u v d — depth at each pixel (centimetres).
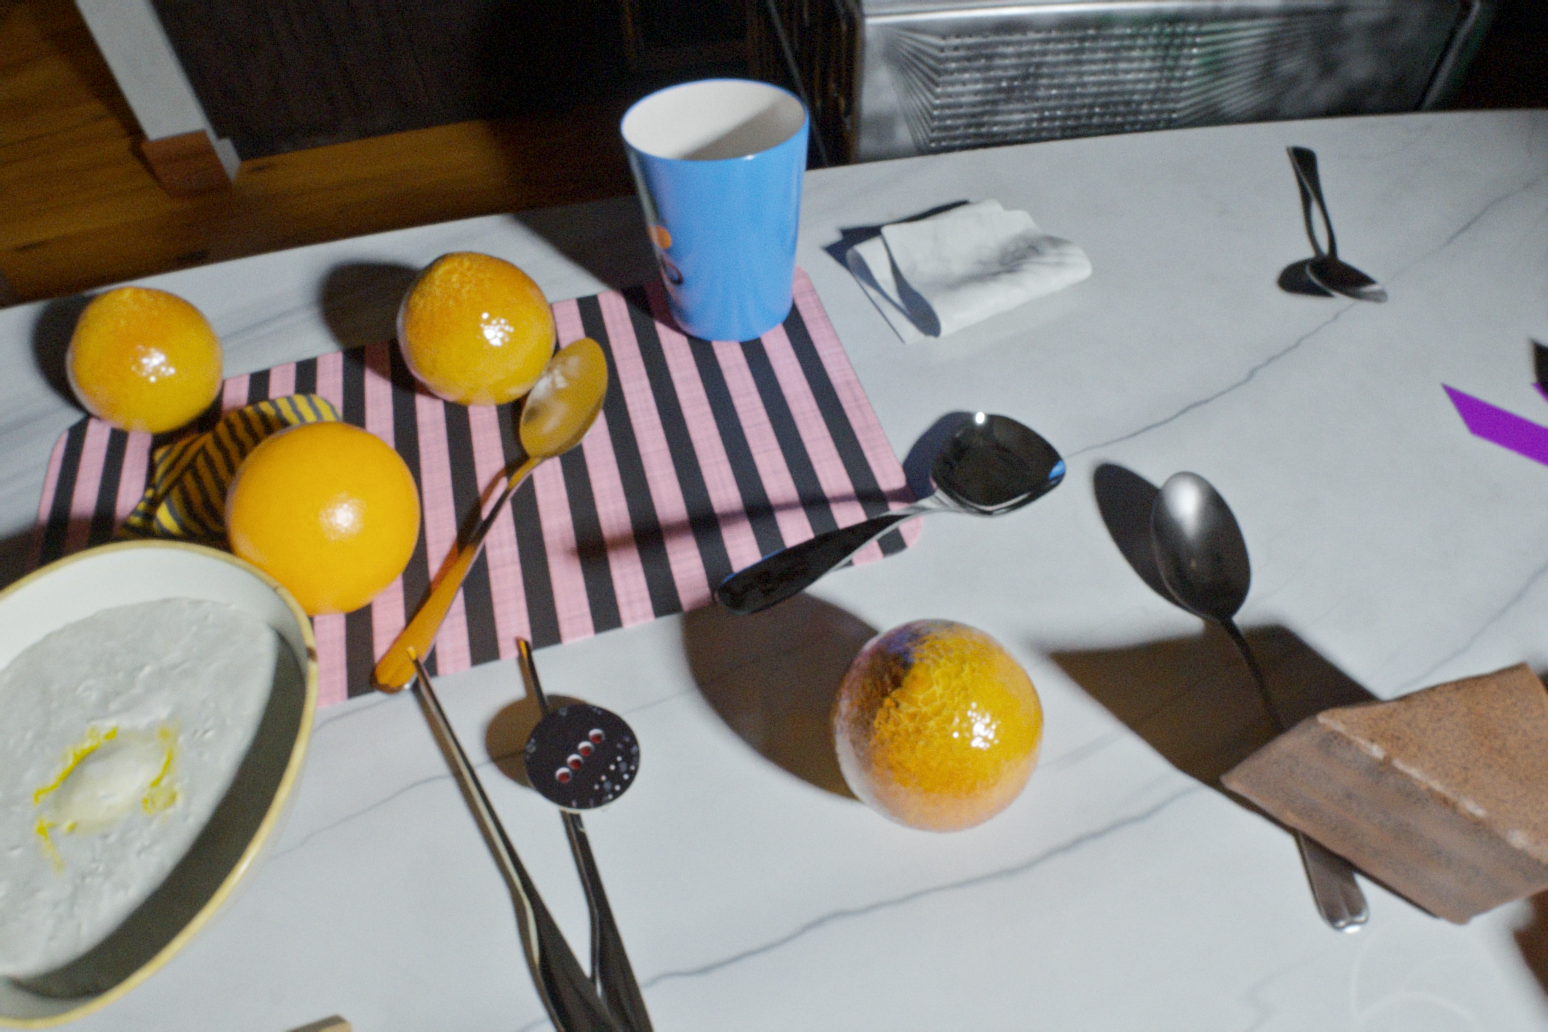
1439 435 45.5
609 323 51.0
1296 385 47.7
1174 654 38.6
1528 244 55.1
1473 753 28.3
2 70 260.7
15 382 50.0
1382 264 53.6
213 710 33.7
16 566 42.2
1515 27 250.4
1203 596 40.0
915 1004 30.9
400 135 219.1
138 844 30.7
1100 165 59.6
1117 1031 30.1
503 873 33.7
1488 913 31.6
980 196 57.6
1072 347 49.5
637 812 35.1
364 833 34.6
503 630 39.6
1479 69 238.2
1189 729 36.6
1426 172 59.7
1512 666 30.5
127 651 35.1
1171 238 55.0
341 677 38.4
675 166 40.3
